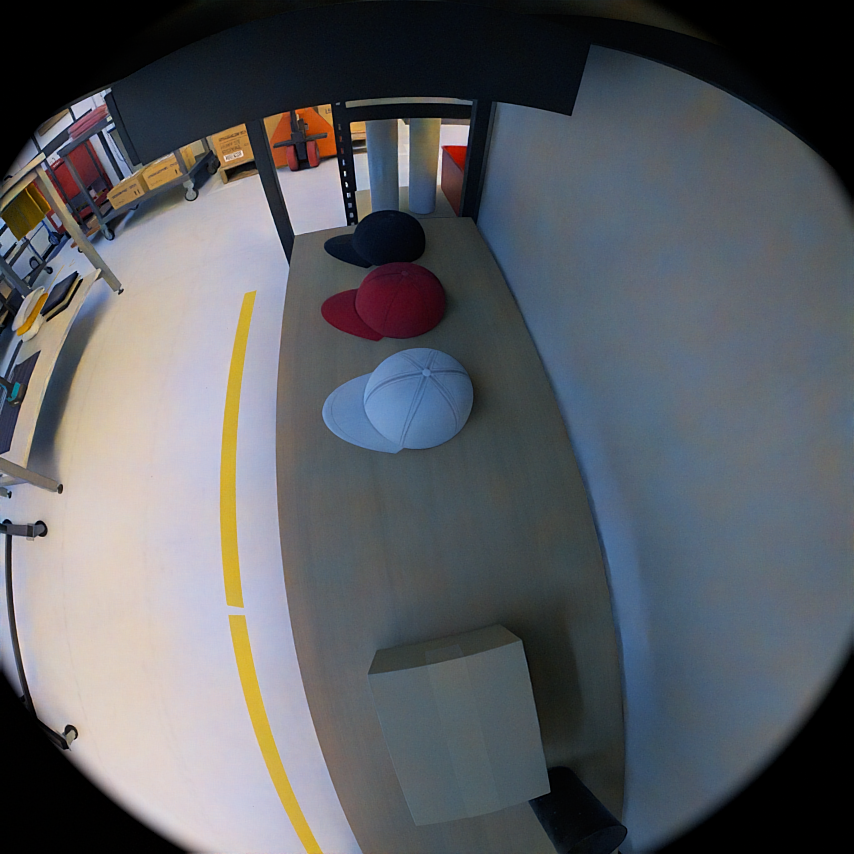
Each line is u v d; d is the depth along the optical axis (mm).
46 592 474
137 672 458
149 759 325
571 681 387
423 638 423
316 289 694
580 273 469
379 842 229
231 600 589
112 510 638
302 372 600
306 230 1110
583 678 388
